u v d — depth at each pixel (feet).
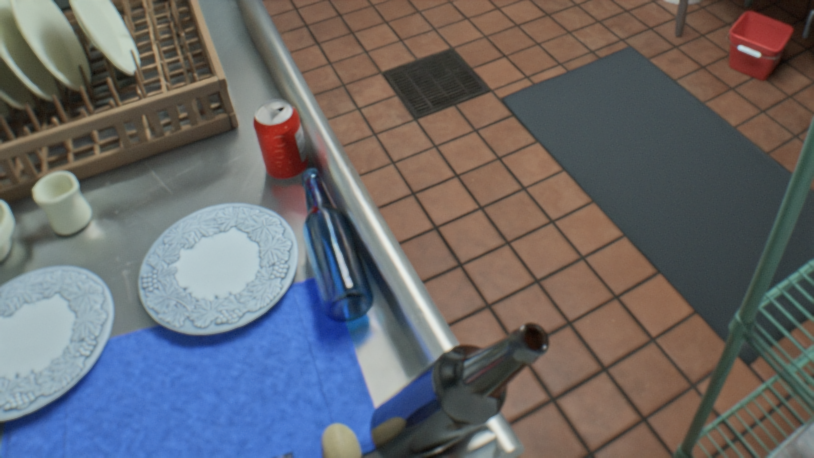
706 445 4.465
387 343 2.435
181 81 3.835
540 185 6.780
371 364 2.361
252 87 3.775
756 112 7.522
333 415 2.179
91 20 3.589
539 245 6.144
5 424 2.117
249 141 3.401
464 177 6.916
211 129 3.416
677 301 5.534
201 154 3.323
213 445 2.079
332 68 8.558
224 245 2.790
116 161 3.221
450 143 7.349
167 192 3.102
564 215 6.439
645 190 6.619
